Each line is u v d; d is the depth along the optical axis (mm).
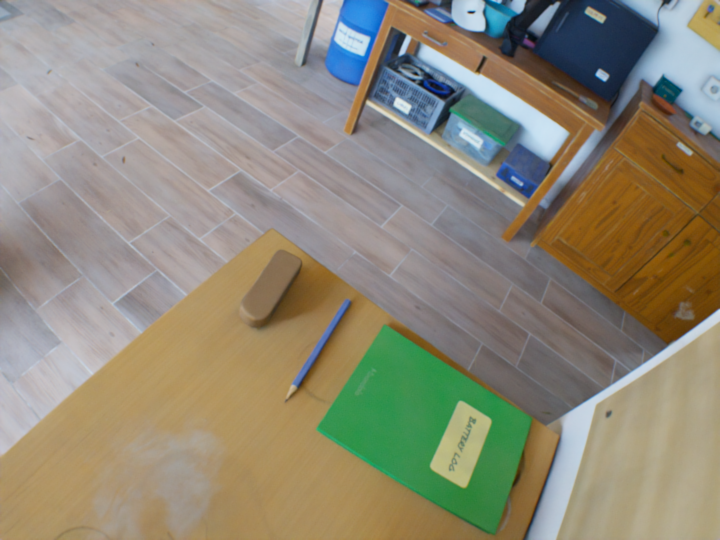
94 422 364
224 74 2289
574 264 2130
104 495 329
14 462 314
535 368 1694
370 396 459
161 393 404
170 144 1835
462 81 2266
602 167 1744
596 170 1766
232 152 1920
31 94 1766
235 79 2287
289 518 371
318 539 366
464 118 1984
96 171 1618
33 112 1701
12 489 300
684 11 1515
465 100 2096
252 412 423
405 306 1688
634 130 1589
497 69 1701
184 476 364
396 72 2025
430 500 417
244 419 416
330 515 383
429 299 1746
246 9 2896
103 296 1324
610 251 1932
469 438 460
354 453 427
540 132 2197
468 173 2386
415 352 510
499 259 2026
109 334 1257
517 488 453
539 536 402
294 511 376
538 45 1779
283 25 2879
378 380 473
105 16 2360
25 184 1468
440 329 1671
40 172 1525
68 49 2053
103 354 1213
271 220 1746
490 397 502
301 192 1894
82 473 333
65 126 1710
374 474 421
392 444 432
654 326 2051
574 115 1638
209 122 2001
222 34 2569
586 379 1740
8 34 1997
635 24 1514
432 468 427
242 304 456
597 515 327
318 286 543
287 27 2875
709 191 1534
